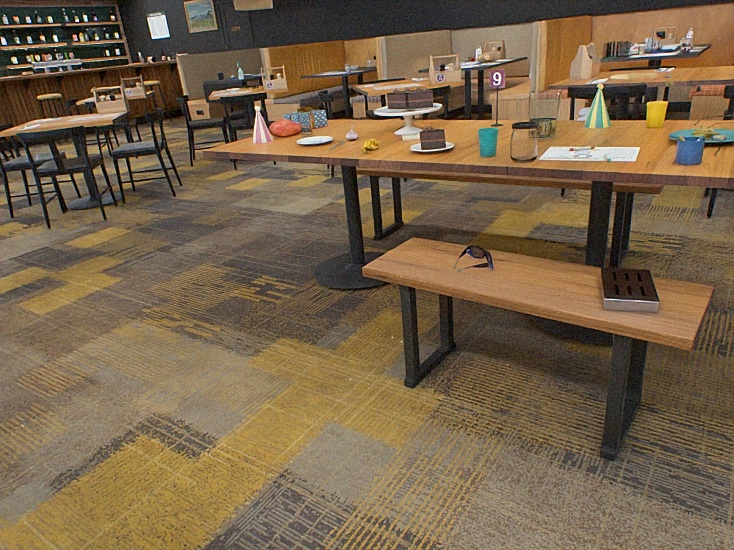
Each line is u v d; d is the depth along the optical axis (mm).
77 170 4244
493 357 2083
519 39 7632
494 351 2120
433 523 1407
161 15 11622
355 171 2722
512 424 1726
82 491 1628
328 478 1585
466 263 1810
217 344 2368
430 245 1991
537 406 1796
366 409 1861
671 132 2037
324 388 1996
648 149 1825
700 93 5147
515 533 1358
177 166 6251
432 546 1345
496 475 1537
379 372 2059
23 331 2660
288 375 2096
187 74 9122
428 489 1513
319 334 2368
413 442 1691
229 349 2319
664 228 3141
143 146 4776
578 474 1515
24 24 10837
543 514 1403
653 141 1928
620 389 1463
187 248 3577
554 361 2022
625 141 1969
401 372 2046
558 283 1612
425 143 2108
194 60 9199
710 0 6276
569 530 1353
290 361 2187
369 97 7208
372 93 4630
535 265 1745
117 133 9593
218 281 3016
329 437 1747
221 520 1479
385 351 2192
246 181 5229
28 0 10839
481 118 7277
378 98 7135
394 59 7004
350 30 9208
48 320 2750
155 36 11980
